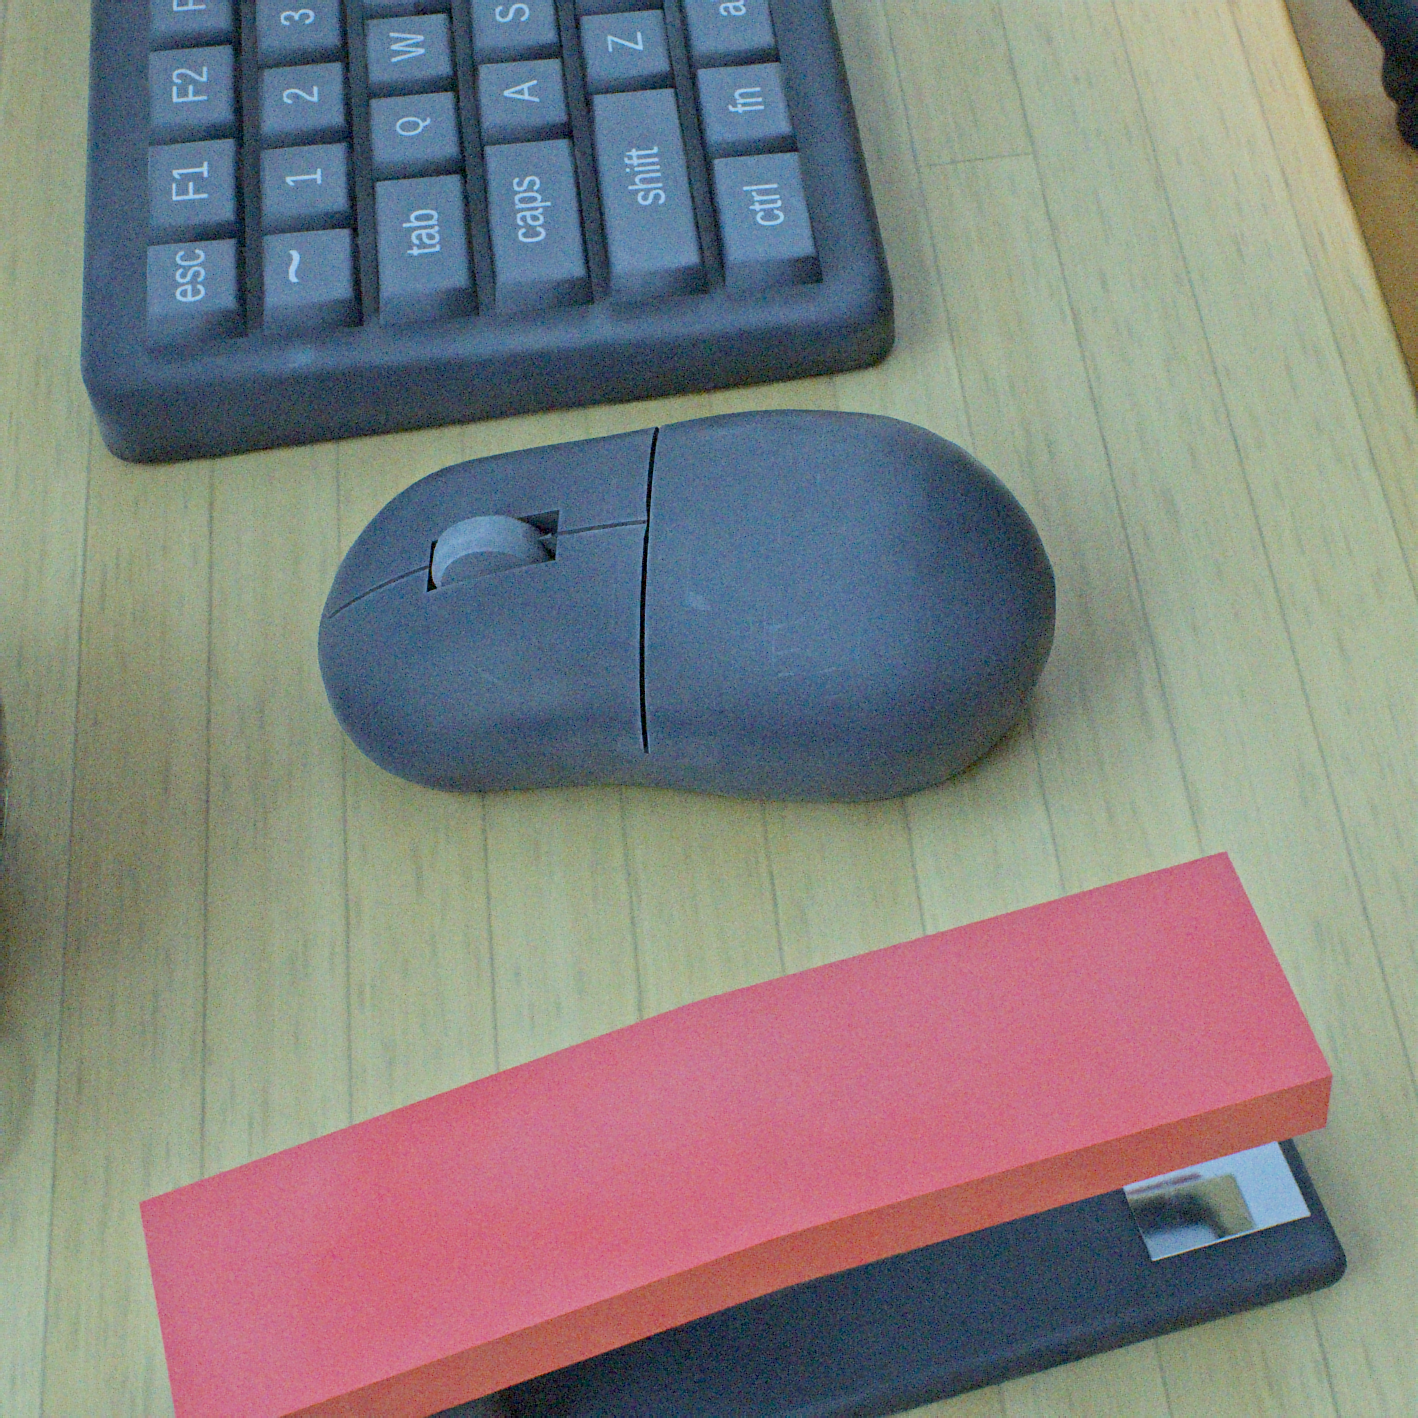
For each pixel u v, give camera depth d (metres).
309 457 0.509
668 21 0.551
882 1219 0.355
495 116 0.526
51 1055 0.438
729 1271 0.354
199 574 0.495
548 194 0.513
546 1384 0.391
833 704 0.432
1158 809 0.451
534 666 0.440
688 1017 0.371
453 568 0.449
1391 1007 0.427
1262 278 0.519
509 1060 0.432
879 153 0.546
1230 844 0.446
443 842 0.457
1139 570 0.480
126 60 0.547
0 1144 0.429
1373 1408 0.389
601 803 0.459
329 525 0.499
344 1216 0.365
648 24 0.541
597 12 0.548
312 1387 0.353
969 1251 0.399
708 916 0.445
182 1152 0.426
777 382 0.512
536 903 0.449
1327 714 0.460
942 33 0.566
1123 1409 0.392
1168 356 0.509
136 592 0.493
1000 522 0.450
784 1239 0.352
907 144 0.547
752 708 0.433
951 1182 0.354
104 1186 0.424
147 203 0.523
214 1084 0.433
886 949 0.375
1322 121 0.544
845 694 0.432
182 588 0.493
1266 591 0.476
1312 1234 0.397
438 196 0.514
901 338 0.516
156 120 0.528
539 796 0.461
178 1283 0.365
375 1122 0.372
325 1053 0.435
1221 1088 0.358
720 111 0.526
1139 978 0.369
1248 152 0.539
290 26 0.543
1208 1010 0.365
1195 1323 0.394
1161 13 0.565
